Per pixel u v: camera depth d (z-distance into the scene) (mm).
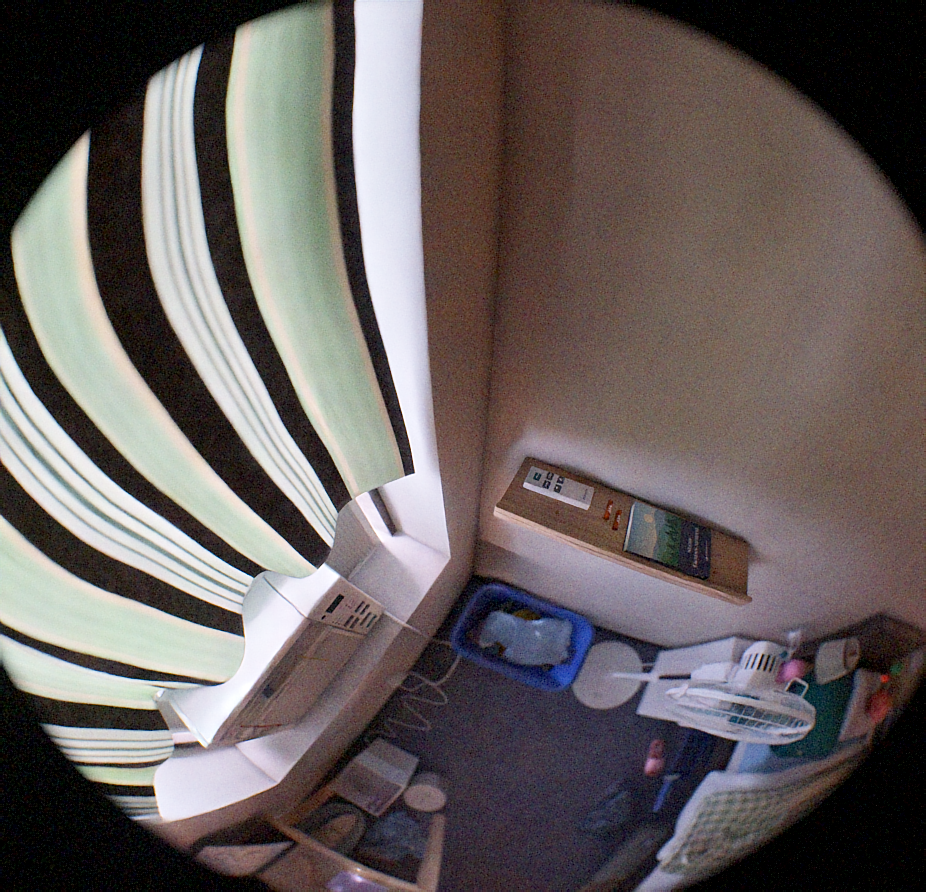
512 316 378
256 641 309
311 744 362
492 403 520
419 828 426
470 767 737
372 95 80
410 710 956
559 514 481
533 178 215
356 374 289
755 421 278
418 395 339
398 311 259
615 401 393
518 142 180
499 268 330
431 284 235
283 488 239
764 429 275
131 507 141
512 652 980
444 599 975
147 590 132
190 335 113
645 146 126
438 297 254
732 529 415
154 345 90
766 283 163
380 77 62
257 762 272
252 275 159
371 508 684
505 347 422
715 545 415
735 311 212
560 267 293
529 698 1004
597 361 364
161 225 56
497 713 954
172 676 130
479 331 365
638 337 309
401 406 371
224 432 159
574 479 532
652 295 261
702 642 836
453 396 380
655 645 1078
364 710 656
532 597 1148
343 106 78
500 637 1064
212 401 143
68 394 63
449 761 761
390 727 880
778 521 336
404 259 211
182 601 176
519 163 204
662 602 737
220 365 146
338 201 153
